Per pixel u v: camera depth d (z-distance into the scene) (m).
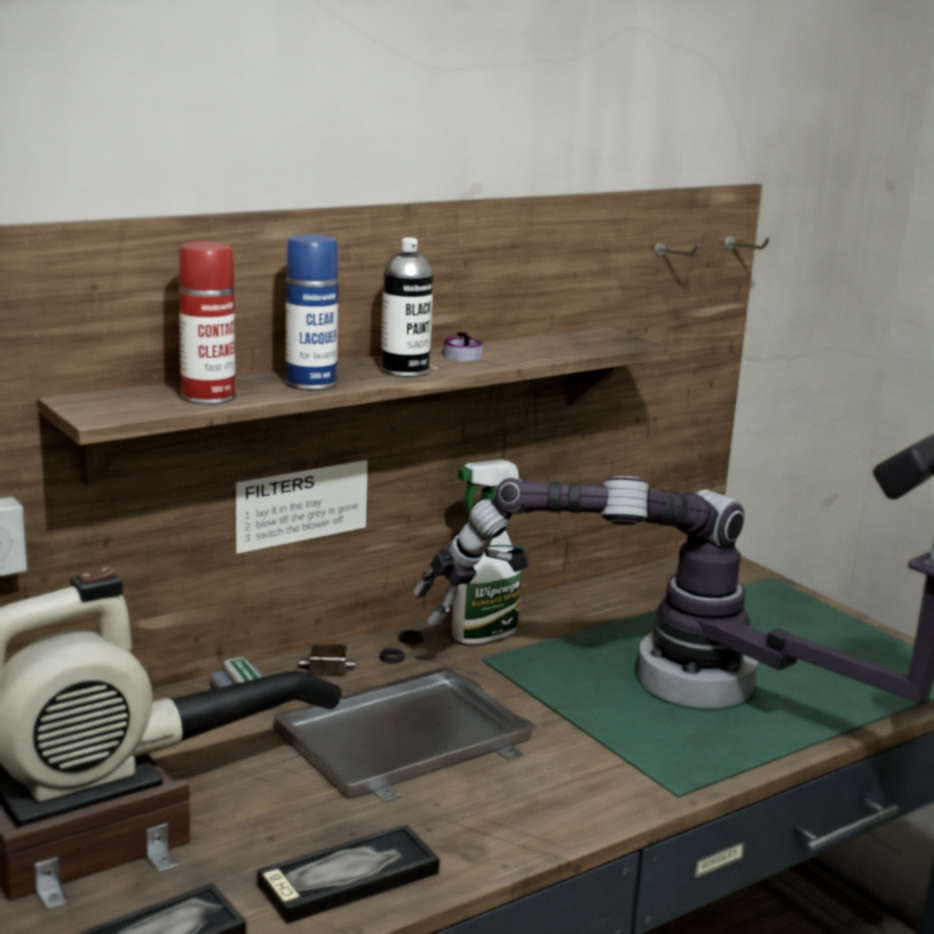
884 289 2.612
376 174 1.904
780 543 2.666
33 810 1.513
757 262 2.391
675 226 2.229
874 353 2.654
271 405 1.732
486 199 2.002
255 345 1.856
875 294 2.601
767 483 2.589
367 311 1.941
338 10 1.797
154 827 1.553
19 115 1.607
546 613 2.221
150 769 1.601
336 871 1.523
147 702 1.560
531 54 1.991
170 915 1.440
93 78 1.643
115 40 1.644
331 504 2.006
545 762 1.795
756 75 2.256
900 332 2.640
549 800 1.712
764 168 2.331
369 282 1.928
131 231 1.708
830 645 2.152
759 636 1.880
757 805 1.781
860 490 2.761
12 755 1.483
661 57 2.130
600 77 2.074
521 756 1.806
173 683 1.944
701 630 1.924
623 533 2.378
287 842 1.603
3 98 1.591
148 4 1.653
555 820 1.672
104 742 1.538
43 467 1.736
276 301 1.853
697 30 2.155
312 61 1.798
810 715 1.939
